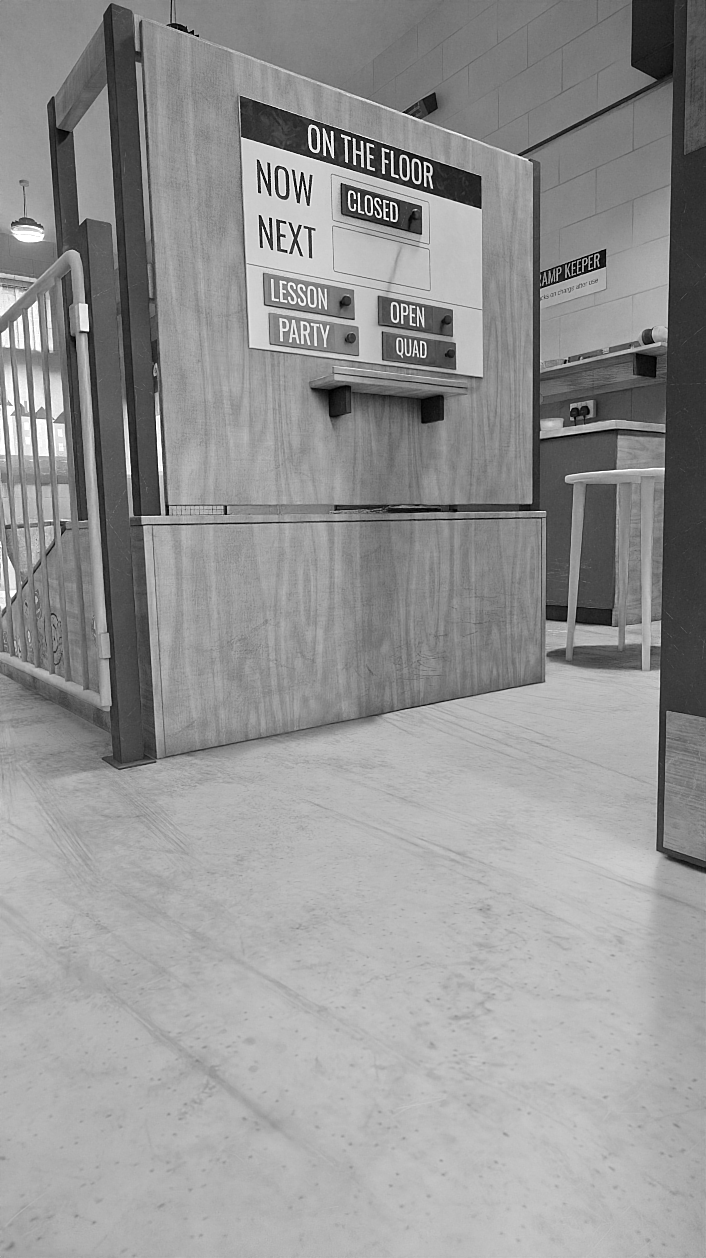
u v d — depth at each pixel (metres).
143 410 1.576
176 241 1.568
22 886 1.056
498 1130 0.606
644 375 3.805
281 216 1.695
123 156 1.511
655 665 2.558
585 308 4.162
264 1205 0.544
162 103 1.528
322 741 1.744
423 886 1.023
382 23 4.943
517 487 2.199
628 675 2.403
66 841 1.209
